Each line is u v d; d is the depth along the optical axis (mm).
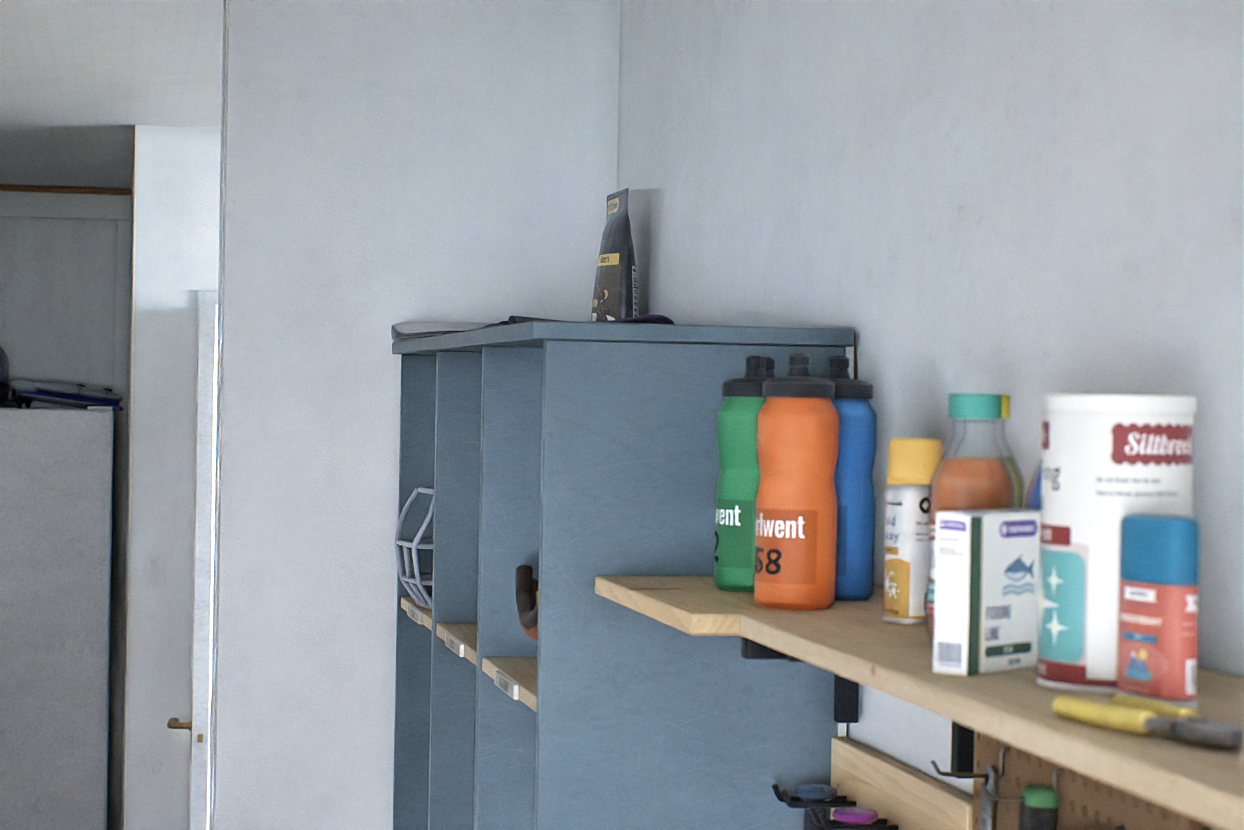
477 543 3587
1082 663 1677
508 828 3141
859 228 2760
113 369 8710
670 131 3714
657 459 2708
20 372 8645
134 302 6566
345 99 4014
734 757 2731
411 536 4024
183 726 5872
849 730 2766
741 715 2732
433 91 4044
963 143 2425
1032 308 2235
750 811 2736
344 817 4032
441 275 4051
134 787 6586
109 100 6001
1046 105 2209
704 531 2720
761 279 3176
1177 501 1680
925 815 2425
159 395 6583
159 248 6577
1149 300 1982
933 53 2518
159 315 6580
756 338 2724
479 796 3133
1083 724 1511
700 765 2723
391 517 4040
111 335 8707
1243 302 1817
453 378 3576
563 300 4094
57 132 6791
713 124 3446
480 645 3130
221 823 3991
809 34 2973
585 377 2689
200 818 5826
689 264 3576
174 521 6597
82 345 8687
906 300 2591
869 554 2432
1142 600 1567
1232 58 1841
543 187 4084
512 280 4076
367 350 4028
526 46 4074
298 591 4011
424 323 3912
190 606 6609
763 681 2736
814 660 1989
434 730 3578
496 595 3133
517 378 3135
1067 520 1686
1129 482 1667
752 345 2728
